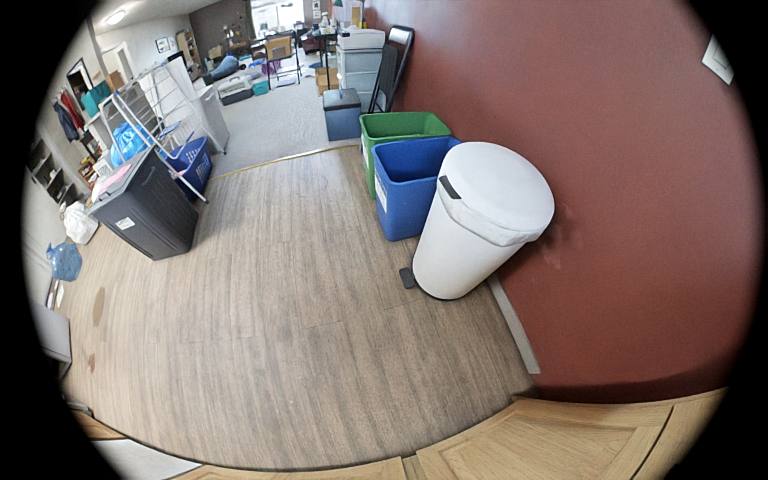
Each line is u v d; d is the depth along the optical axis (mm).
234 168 1290
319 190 1200
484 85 657
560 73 363
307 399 597
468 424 569
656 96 156
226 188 1171
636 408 136
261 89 2113
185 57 3047
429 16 766
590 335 418
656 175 215
